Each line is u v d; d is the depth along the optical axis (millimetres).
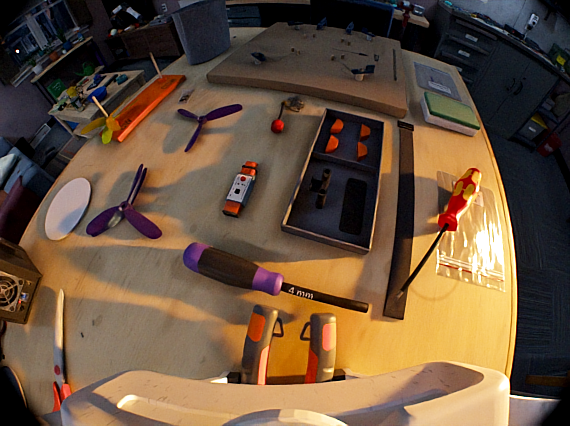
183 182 229
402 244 186
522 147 1480
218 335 152
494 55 1020
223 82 332
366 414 60
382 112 285
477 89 1317
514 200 1170
